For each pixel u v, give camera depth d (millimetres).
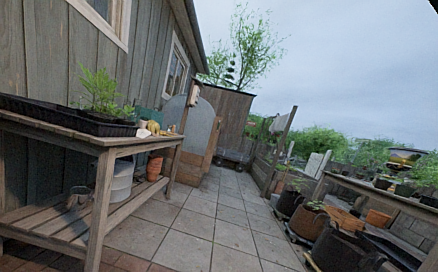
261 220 2008
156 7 1691
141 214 1511
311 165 5199
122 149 741
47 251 966
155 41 1821
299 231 1647
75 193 934
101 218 718
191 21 2112
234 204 2274
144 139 868
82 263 939
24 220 828
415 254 2256
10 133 844
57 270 878
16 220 826
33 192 1014
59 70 970
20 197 968
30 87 860
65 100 1043
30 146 928
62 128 613
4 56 760
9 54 773
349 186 1693
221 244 1385
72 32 982
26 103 641
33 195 1020
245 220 1904
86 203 1006
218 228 1604
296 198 2003
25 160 934
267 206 2528
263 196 2852
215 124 2264
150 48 1764
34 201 1036
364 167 4070
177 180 2547
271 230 1831
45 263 901
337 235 1385
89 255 760
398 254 1525
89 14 1050
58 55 948
